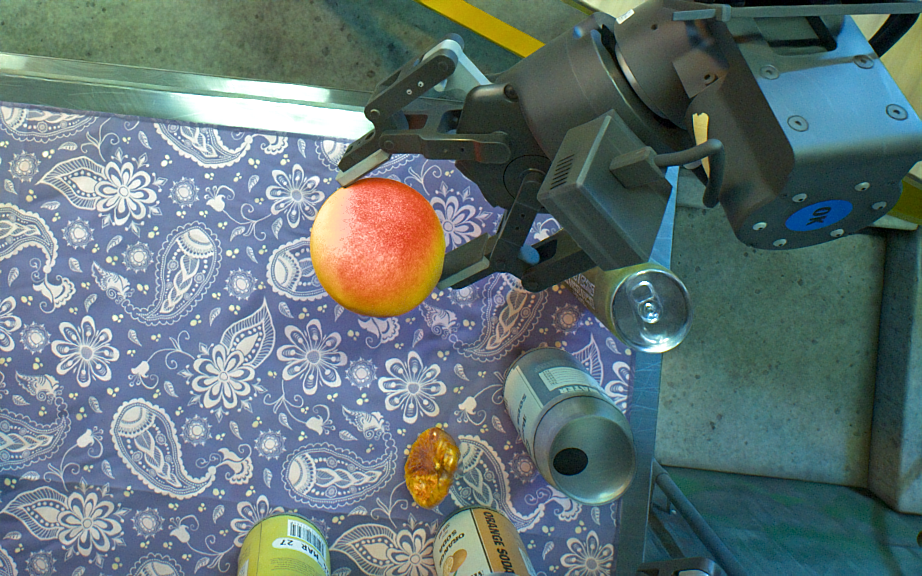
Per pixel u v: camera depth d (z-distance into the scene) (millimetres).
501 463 644
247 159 653
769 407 1451
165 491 644
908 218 916
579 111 376
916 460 1369
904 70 688
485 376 646
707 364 1454
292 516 625
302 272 650
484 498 643
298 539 598
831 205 311
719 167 306
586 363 646
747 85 312
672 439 1450
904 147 286
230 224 651
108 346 648
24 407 647
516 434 645
